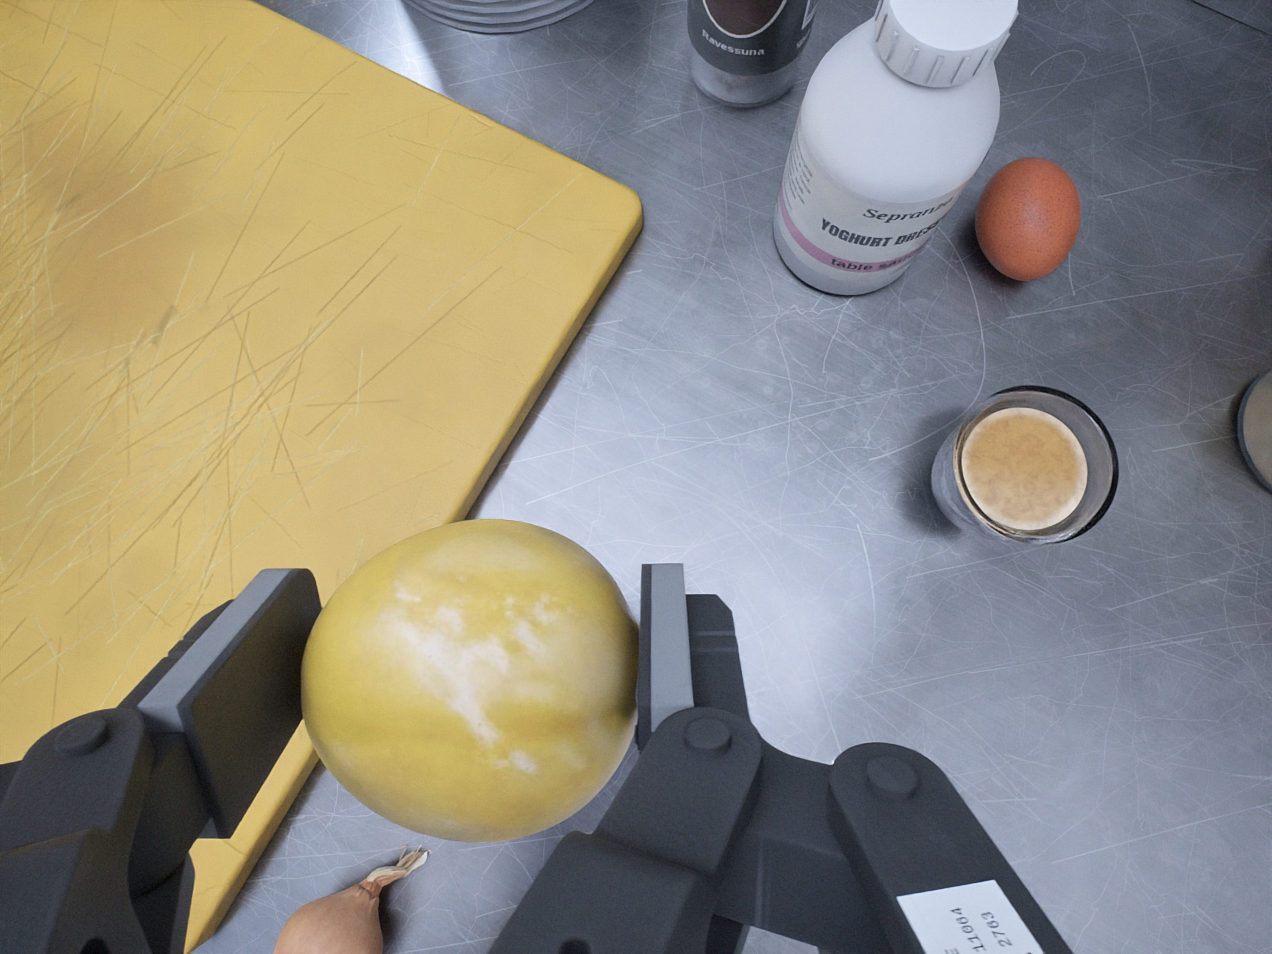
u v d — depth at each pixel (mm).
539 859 340
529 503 369
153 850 90
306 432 360
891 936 66
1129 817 331
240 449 360
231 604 116
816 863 78
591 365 380
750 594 356
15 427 368
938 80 245
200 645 106
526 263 369
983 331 373
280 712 117
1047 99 393
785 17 338
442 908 338
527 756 105
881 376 371
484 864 340
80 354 373
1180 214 379
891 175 277
